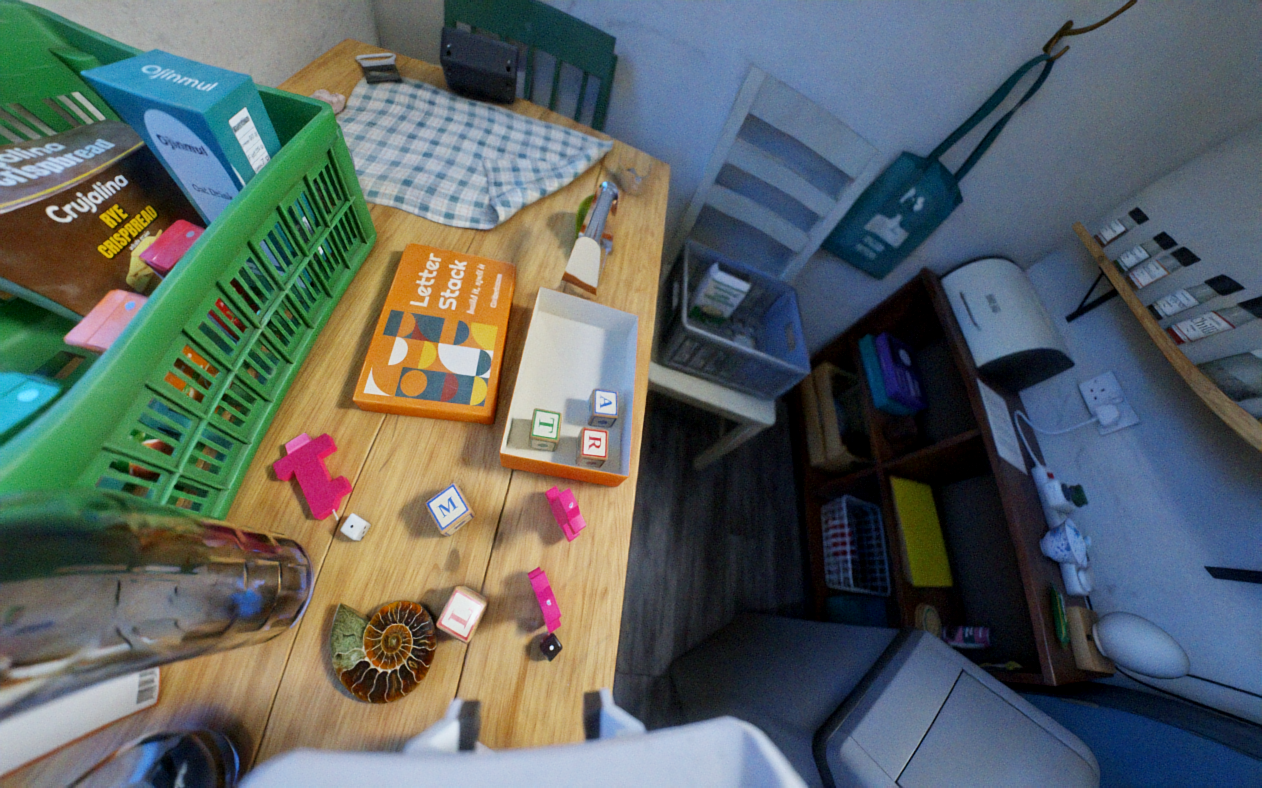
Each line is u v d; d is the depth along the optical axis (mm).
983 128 669
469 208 502
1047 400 816
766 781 100
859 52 625
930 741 414
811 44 635
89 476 149
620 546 377
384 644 263
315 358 345
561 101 805
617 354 480
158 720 191
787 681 652
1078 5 463
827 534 1220
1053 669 480
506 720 279
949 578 879
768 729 570
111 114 258
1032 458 753
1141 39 477
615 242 579
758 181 898
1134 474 596
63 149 214
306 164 270
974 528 922
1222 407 445
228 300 231
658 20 649
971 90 619
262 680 228
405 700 260
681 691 918
